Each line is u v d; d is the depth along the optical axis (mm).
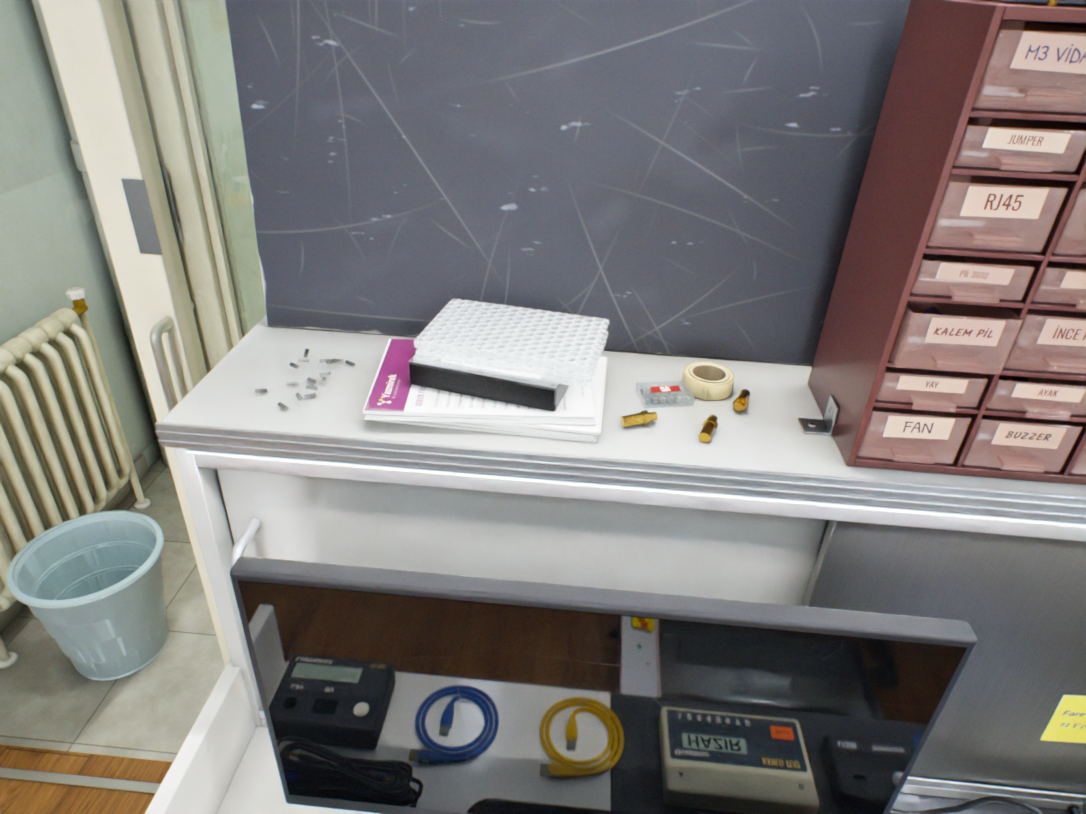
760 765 654
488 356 700
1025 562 676
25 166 1874
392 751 691
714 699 614
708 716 626
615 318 803
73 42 770
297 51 708
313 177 761
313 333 832
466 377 677
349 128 736
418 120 727
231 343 1025
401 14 686
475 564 767
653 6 666
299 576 584
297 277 812
